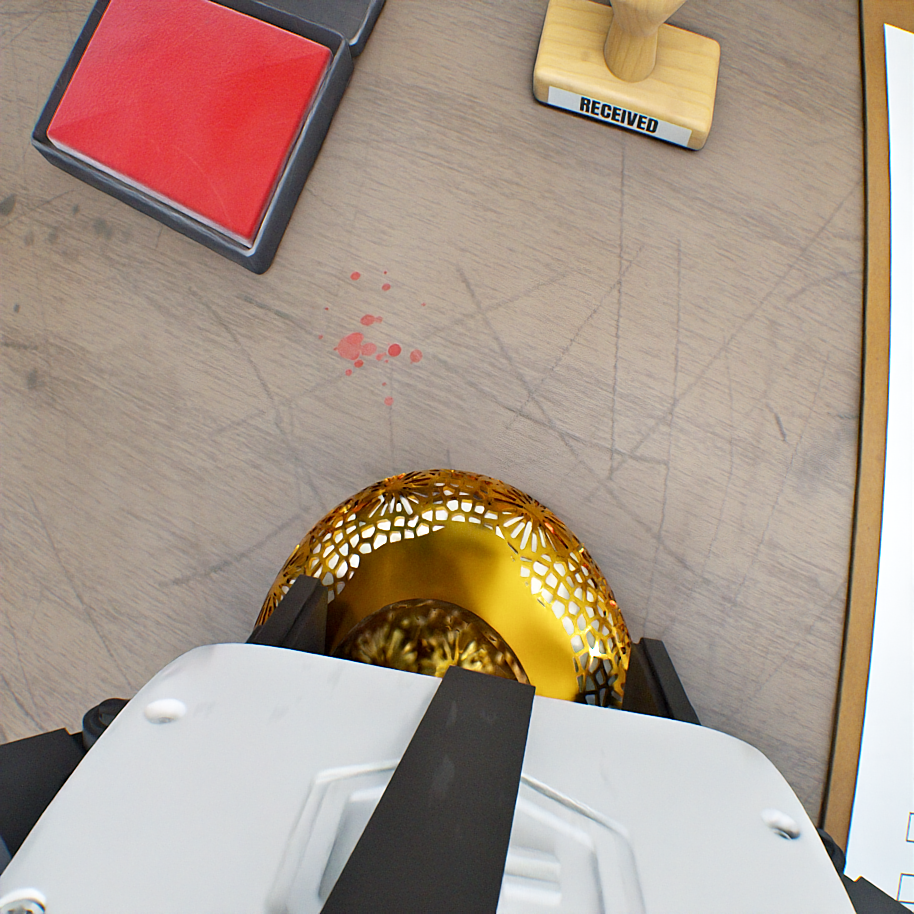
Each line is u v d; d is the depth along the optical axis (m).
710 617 0.225
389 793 0.076
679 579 0.228
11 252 0.272
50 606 0.247
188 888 0.066
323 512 0.242
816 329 0.235
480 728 0.095
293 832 0.076
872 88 0.243
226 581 0.242
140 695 0.098
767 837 0.085
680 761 0.099
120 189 0.252
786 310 0.237
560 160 0.253
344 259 0.255
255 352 0.254
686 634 0.225
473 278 0.250
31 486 0.255
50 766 0.113
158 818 0.074
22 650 0.246
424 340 0.248
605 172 0.251
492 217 0.252
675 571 0.228
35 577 0.249
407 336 0.249
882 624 0.214
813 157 0.245
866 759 0.208
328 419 0.247
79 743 0.124
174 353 0.257
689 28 0.257
